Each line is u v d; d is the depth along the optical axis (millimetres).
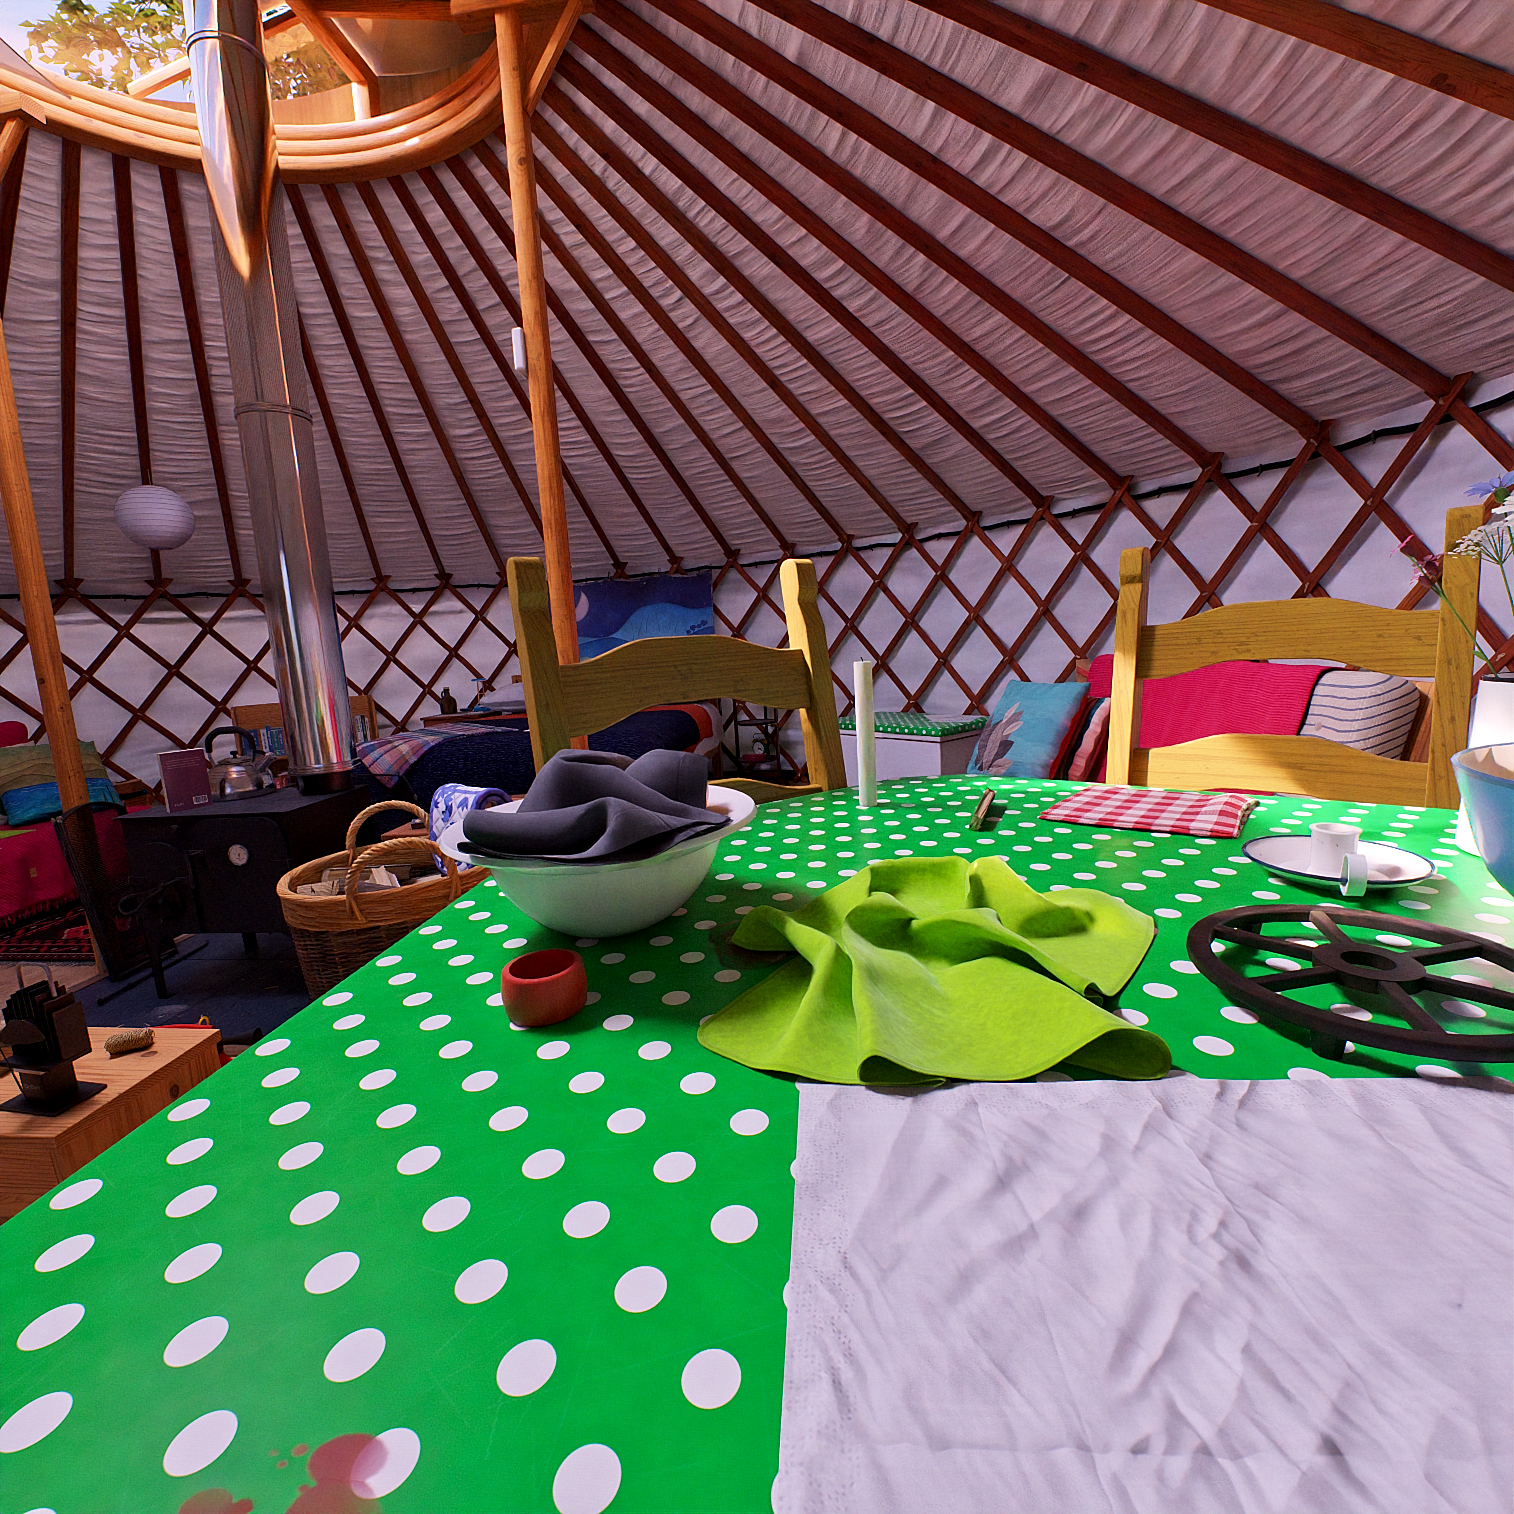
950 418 3085
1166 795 814
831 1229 247
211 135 1891
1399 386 2087
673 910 521
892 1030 347
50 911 3055
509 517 4431
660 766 551
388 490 4061
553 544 1967
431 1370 205
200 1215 270
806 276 2574
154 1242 258
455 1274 239
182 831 2012
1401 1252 219
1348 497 2367
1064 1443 173
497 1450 182
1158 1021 364
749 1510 166
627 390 3443
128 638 4134
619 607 4910
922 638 4199
